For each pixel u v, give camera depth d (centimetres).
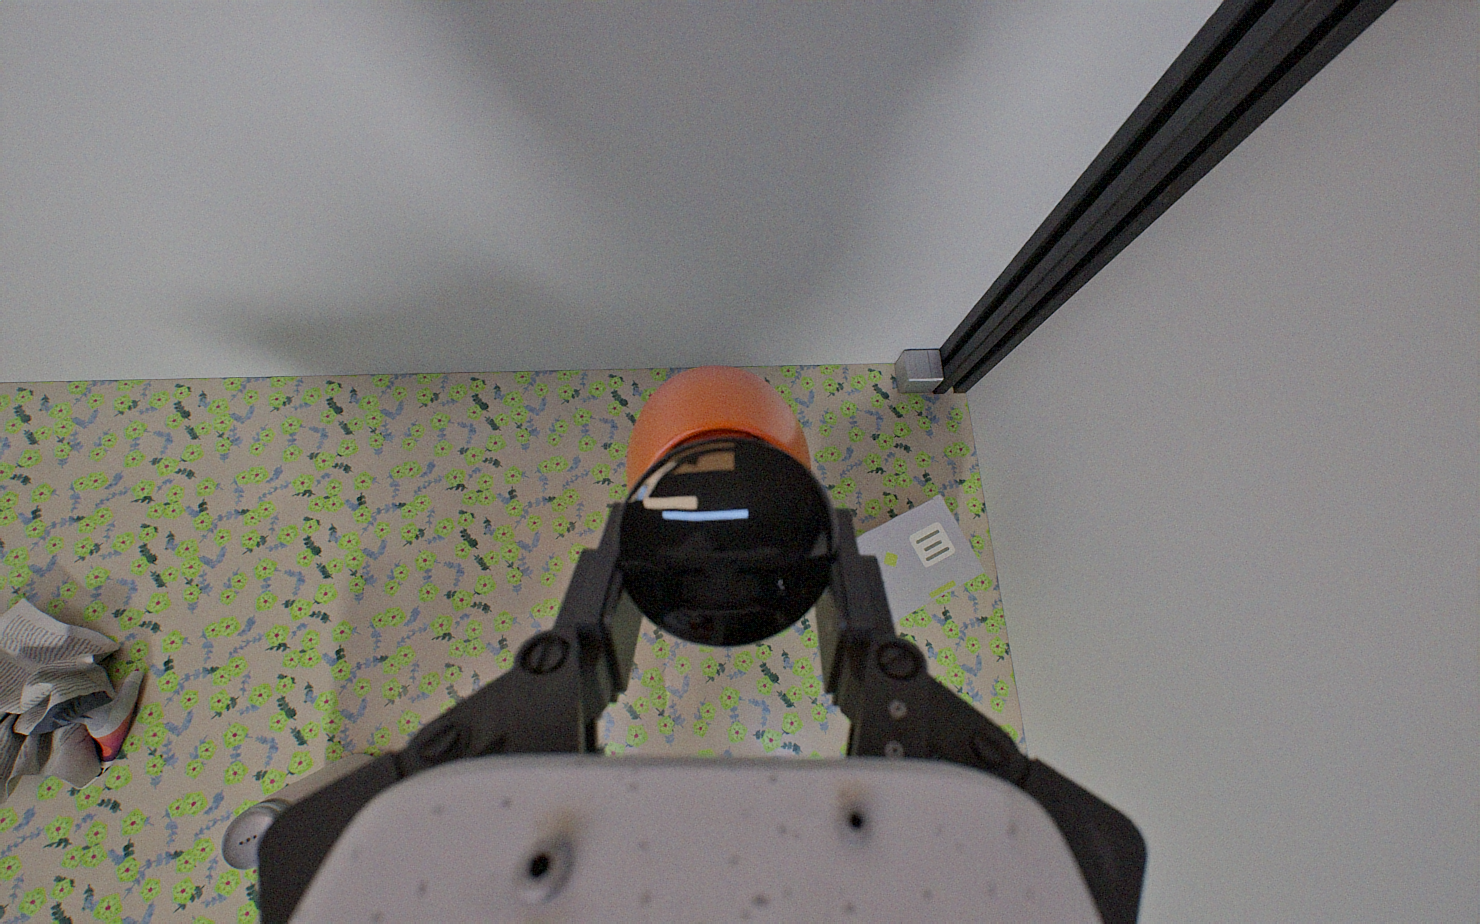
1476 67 19.4
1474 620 20.0
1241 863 29.6
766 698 50.1
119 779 44.7
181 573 49.2
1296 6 21.7
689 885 6.3
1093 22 25.4
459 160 30.7
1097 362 39.2
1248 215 27.8
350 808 8.8
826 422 57.8
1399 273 21.8
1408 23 21.3
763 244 39.4
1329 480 24.6
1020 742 50.7
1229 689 29.9
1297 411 25.9
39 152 28.7
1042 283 39.5
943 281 45.3
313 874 8.0
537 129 29.1
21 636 45.2
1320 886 25.7
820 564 12.3
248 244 36.2
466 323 47.2
